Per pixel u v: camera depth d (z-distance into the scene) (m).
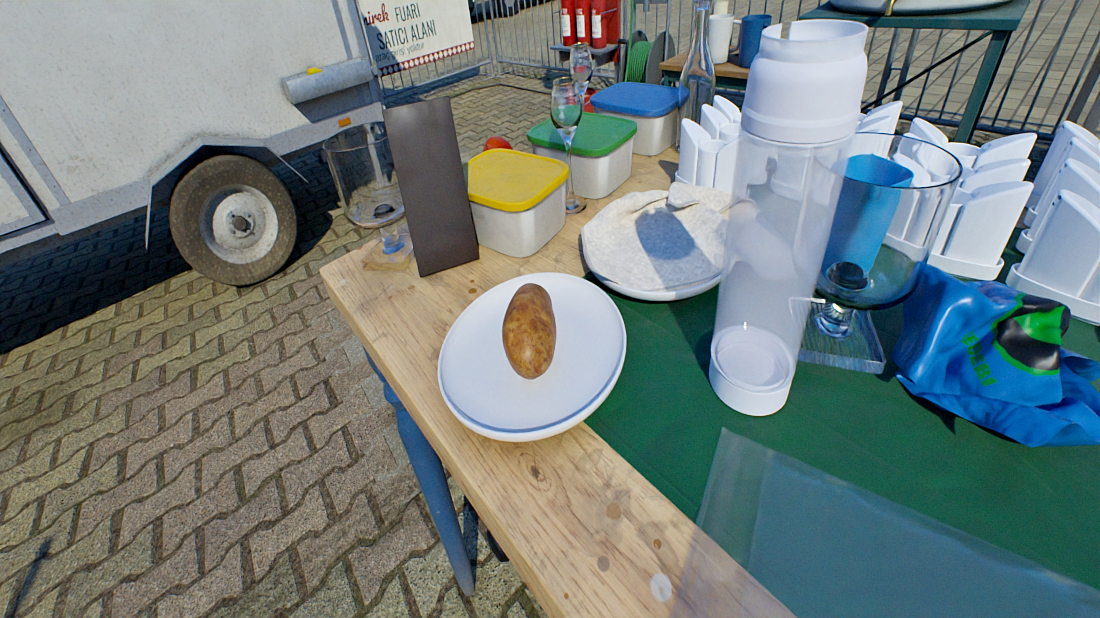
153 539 1.261
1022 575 0.254
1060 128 0.488
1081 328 0.383
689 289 0.444
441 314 0.510
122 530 1.292
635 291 0.455
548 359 0.382
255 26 2.072
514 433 0.339
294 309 2.059
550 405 0.377
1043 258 0.399
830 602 0.256
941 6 1.557
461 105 4.519
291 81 2.143
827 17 1.799
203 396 1.685
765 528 0.290
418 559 1.127
